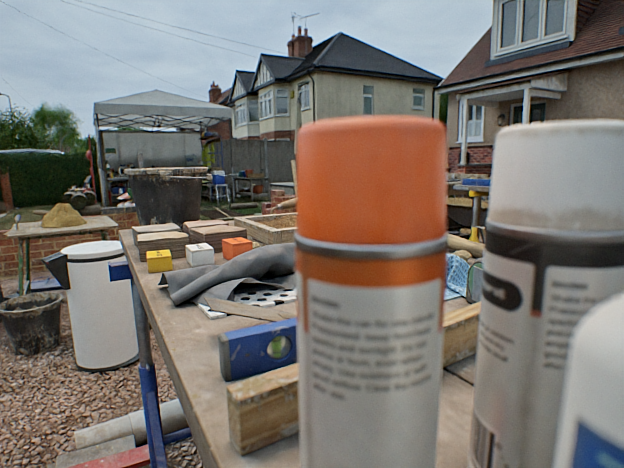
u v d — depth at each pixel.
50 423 1.522
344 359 0.154
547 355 0.176
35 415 1.562
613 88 7.728
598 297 0.167
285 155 13.974
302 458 0.187
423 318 0.153
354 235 0.145
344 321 0.151
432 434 0.170
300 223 0.164
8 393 1.713
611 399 0.085
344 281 0.148
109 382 1.808
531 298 0.177
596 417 0.088
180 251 0.843
